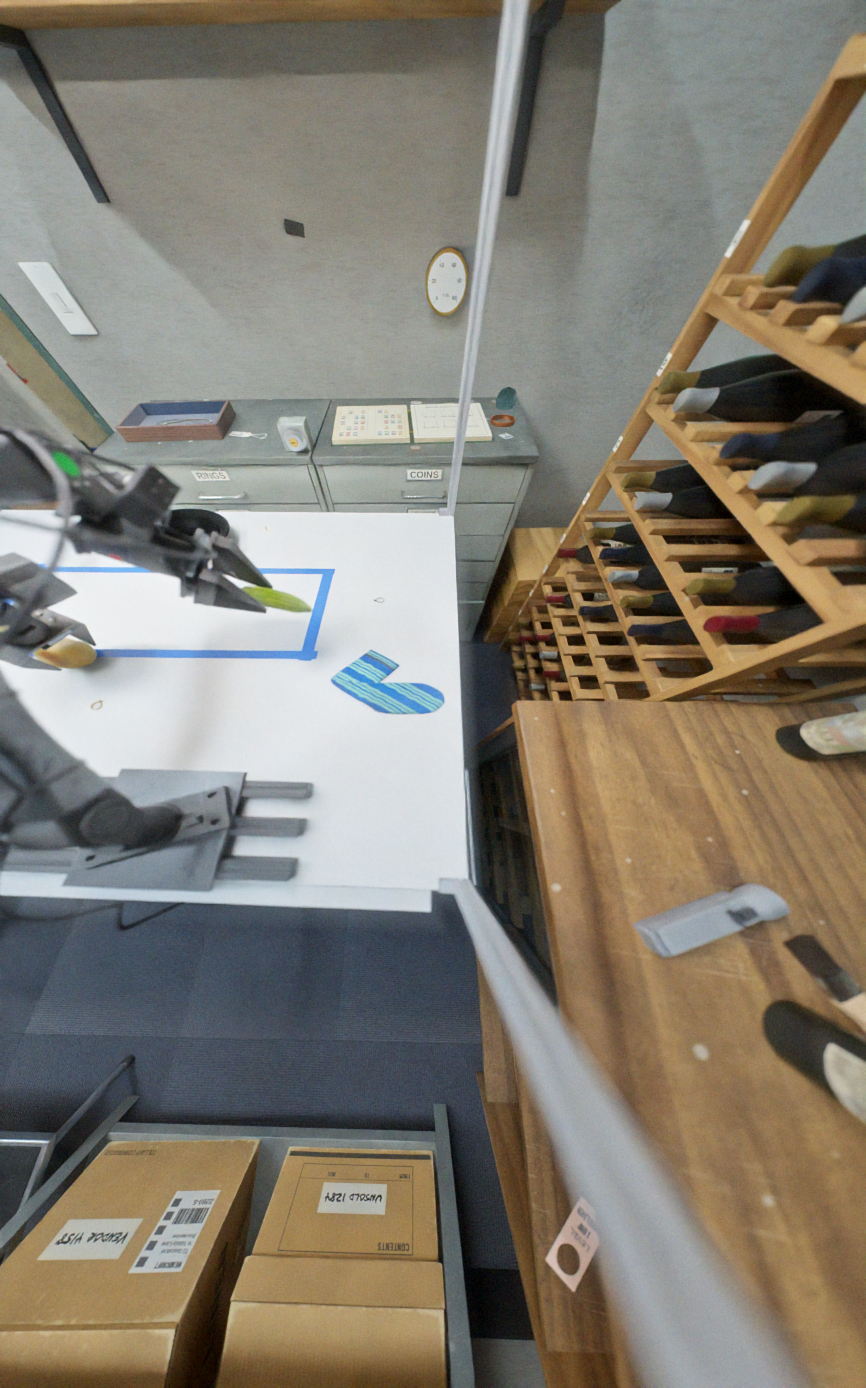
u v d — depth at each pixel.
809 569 0.354
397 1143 0.774
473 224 0.637
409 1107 0.865
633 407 0.932
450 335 0.791
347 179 0.592
